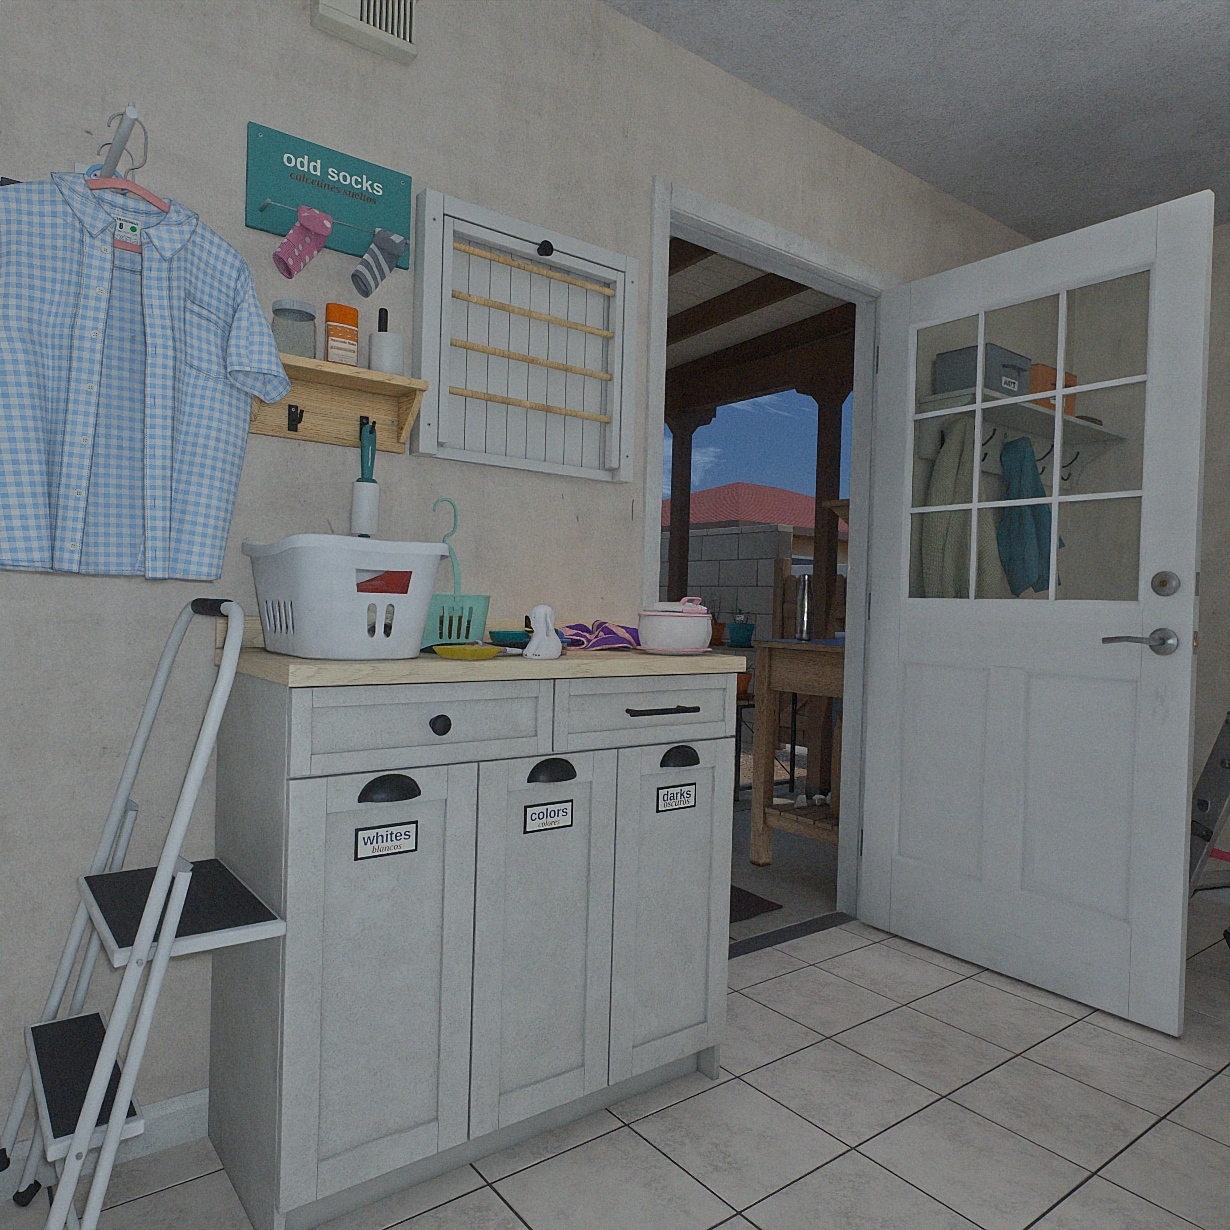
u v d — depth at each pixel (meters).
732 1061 1.942
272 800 1.342
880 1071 1.919
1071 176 2.869
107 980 1.527
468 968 1.473
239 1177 1.452
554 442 2.051
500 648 1.526
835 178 2.650
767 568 6.446
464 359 1.903
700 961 1.812
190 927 1.235
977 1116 1.757
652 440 2.224
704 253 3.718
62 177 1.171
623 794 1.666
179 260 1.239
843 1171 1.572
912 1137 1.680
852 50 2.258
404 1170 1.486
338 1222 1.407
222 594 1.624
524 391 1.997
